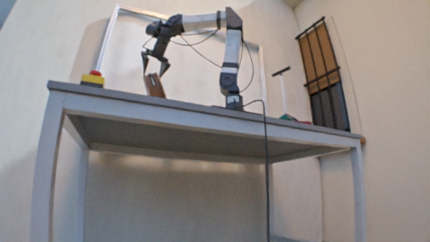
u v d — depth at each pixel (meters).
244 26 2.069
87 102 0.501
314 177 1.932
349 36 1.849
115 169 1.226
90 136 0.974
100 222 1.098
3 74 1.022
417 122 1.217
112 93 0.527
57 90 0.473
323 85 2.037
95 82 0.557
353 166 0.967
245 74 1.826
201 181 1.447
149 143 1.096
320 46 2.047
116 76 1.333
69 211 1.036
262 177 1.670
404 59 1.335
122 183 1.222
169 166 1.381
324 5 2.157
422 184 1.112
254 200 1.583
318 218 1.826
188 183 1.404
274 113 1.910
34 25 1.182
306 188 1.850
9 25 1.089
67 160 1.110
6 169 0.921
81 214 0.980
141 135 0.926
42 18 1.219
